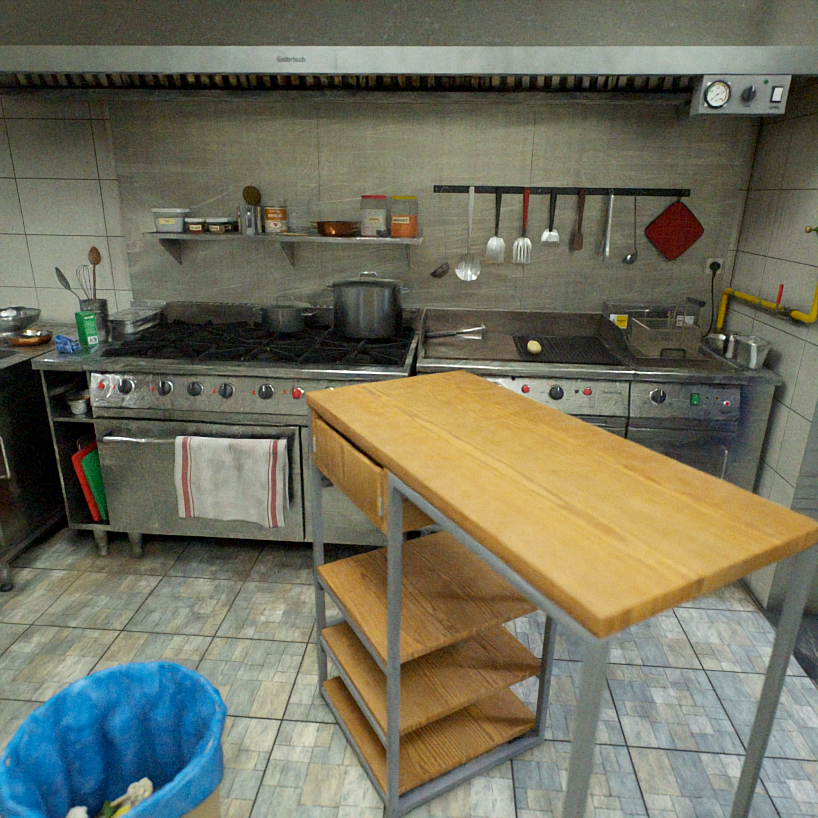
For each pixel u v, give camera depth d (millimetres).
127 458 2395
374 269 2870
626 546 931
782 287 2182
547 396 2347
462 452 1260
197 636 2178
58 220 2916
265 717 1849
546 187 2694
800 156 2252
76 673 2004
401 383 1712
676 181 2649
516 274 2827
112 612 2294
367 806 1587
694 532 973
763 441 2430
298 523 2432
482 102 2576
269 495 2301
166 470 2400
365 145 2698
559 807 1593
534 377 2352
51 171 2844
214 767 1119
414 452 1256
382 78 2534
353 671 1680
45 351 2502
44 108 2757
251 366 2243
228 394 2278
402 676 1665
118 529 2506
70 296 3033
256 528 2454
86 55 2030
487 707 1814
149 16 2073
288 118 2686
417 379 1751
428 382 1725
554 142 2636
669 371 2270
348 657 1730
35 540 2753
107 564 2586
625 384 2329
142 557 2639
